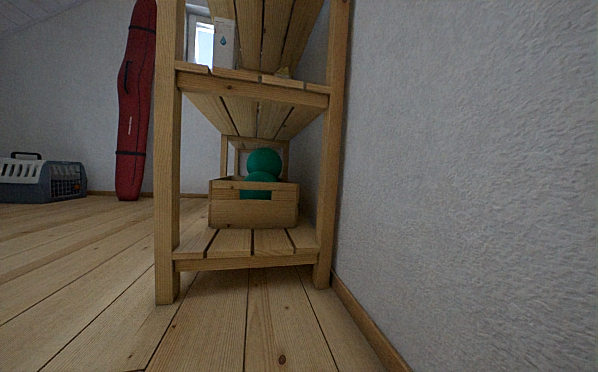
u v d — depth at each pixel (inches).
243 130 32.65
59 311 12.26
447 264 7.39
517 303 5.29
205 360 9.89
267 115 22.89
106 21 52.45
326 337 11.85
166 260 13.52
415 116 9.29
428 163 8.48
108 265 18.37
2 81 47.86
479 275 6.28
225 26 16.04
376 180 12.21
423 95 8.85
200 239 16.49
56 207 38.52
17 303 12.59
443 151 7.79
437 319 7.64
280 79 14.49
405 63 10.03
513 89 5.60
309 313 13.91
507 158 5.70
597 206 4.06
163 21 12.20
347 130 16.45
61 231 25.99
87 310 12.56
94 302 13.35
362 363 10.23
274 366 9.83
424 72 8.82
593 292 4.05
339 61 15.52
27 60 48.80
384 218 11.27
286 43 29.47
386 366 9.87
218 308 13.82
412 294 8.95
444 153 7.74
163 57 12.39
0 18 43.96
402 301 9.53
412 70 9.54
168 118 12.80
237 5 22.79
